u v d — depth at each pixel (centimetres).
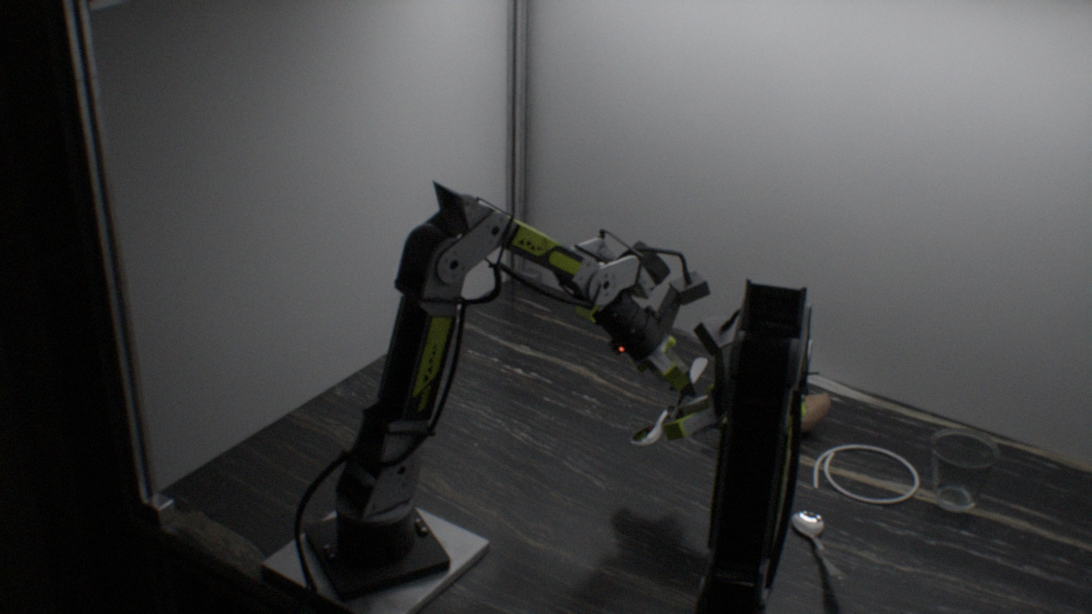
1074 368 179.3
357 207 190.5
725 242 204.4
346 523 153.6
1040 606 156.4
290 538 164.7
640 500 173.6
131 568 194.7
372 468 152.4
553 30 207.9
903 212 185.1
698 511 171.7
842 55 181.3
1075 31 162.4
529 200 224.1
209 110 161.1
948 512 172.8
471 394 196.6
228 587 163.9
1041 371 182.2
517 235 149.6
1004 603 156.7
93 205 147.0
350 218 189.9
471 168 212.1
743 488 132.2
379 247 197.6
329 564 155.7
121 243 151.6
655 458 182.5
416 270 149.9
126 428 161.4
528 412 192.4
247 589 161.4
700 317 212.8
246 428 183.9
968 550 165.7
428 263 144.4
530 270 228.9
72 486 178.4
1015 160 173.0
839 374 201.6
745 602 128.8
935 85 175.3
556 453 183.0
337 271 190.9
